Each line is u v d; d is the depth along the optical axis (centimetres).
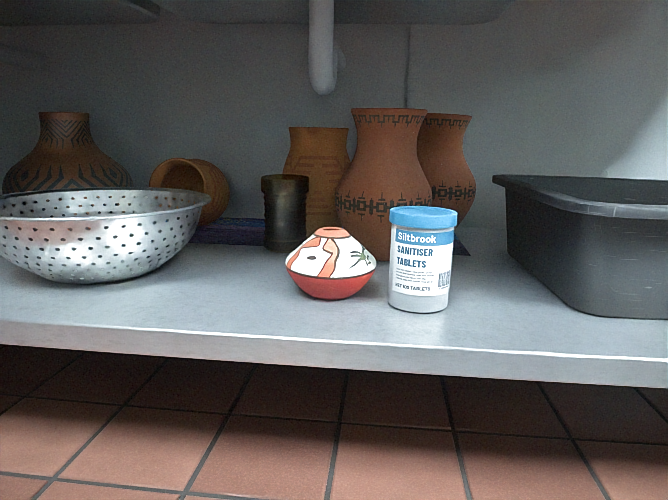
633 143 101.7
